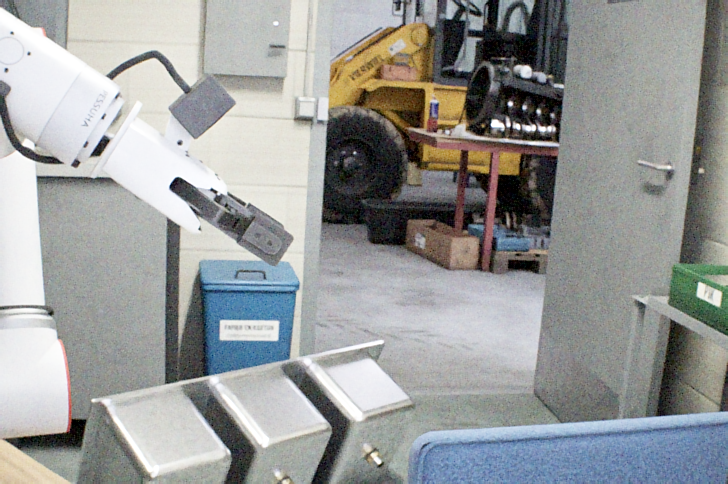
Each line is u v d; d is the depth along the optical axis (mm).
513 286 5716
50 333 1075
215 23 3087
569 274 3409
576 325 3329
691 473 1011
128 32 3108
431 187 10477
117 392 2819
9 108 686
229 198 748
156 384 2839
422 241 6423
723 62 2750
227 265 3246
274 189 3351
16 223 1074
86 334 2755
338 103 7663
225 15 3087
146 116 3192
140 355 2806
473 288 5587
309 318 3496
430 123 6064
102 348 2776
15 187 1082
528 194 7921
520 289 5647
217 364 3104
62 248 2678
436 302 5181
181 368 3441
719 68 2777
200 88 721
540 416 3507
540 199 7848
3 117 681
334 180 7594
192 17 3141
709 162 2852
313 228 3415
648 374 2749
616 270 3000
